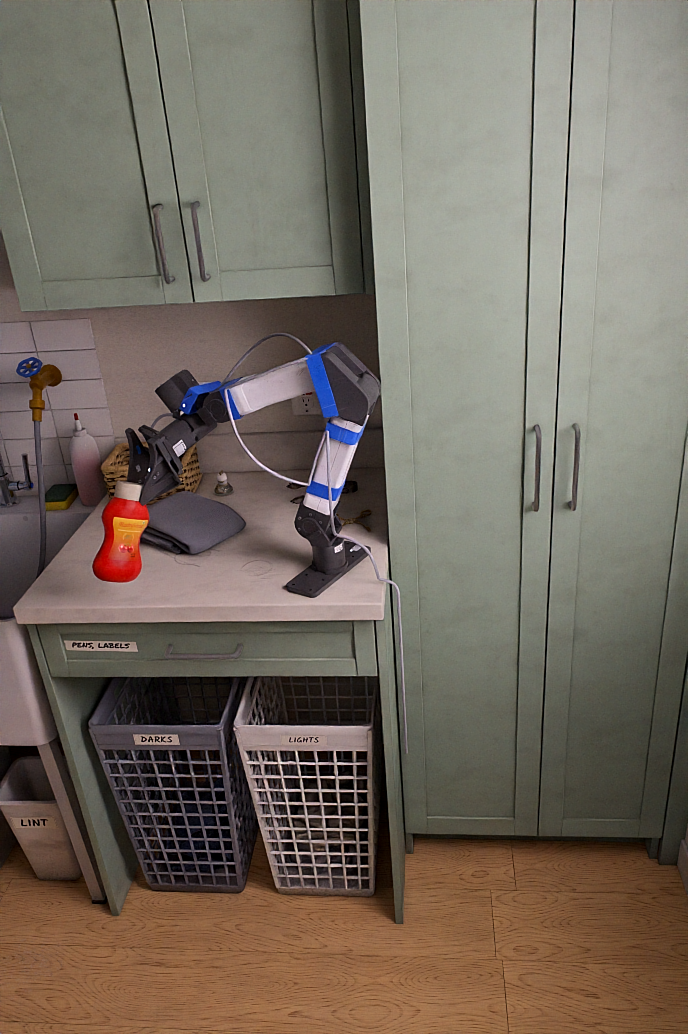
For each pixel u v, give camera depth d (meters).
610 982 1.736
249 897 1.989
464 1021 1.684
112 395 2.019
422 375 1.493
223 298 1.556
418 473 1.582
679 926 1.841
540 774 1.900
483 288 1.415
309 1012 1.724
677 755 1.833
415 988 1.755
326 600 1.489
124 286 1.561
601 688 1.773
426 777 1.932
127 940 1.907
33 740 1.755
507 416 1.515
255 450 2.029
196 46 1.374
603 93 1.262
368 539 1.689
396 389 1.503
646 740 1.826
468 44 1.253
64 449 2.090
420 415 1.528
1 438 2.091
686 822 1.920
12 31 1.387
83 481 2.021
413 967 1.798
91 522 1.856
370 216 1.466
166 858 1.956
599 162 1.305
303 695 2.393
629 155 1.303
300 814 2.048
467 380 1.490
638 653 1.725
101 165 1.472
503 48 1.251
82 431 1.989
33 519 2.047
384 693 1.596
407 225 1.379
